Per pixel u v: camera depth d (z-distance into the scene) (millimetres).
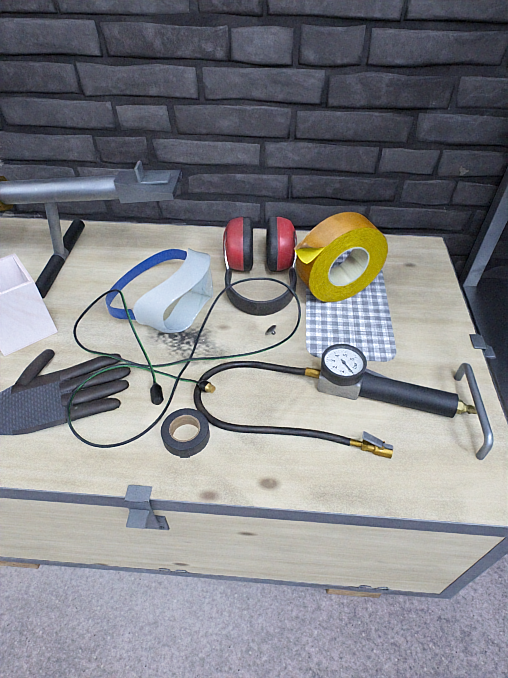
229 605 759
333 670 699
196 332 680
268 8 692
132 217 990
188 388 610
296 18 702
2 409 570
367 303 724
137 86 789
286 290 692
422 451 547
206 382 585
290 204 937
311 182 895
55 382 602
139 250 821
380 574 654
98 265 791
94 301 708
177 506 512
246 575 711
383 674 696
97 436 560
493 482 520
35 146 884
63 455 542
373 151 842
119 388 593
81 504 542
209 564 683
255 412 584
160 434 562
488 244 904
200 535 591
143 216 985
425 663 705
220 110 808
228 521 546
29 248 825
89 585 779
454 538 531
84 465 533
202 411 574
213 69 761
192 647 719
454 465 534
